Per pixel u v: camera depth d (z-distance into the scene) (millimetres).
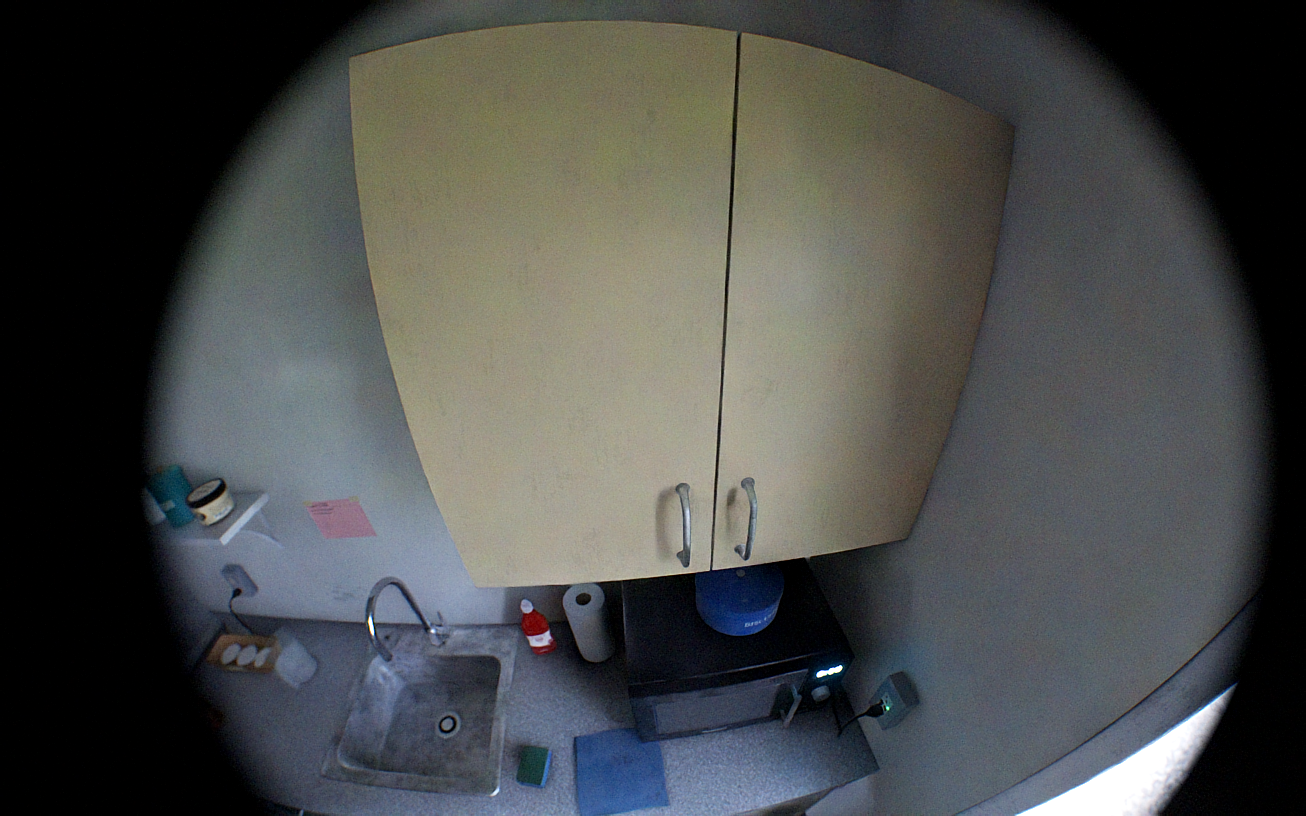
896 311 454
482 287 348
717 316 419
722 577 837
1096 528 333
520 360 398
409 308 336
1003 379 464
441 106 242
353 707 735
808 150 336
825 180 356
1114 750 275
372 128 231
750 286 407
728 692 718
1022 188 363
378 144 242
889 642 767
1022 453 443
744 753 806
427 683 998
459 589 985
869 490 609
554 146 292
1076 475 360
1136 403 278
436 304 343
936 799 552
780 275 406
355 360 615
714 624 805
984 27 310
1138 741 249
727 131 315
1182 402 228
